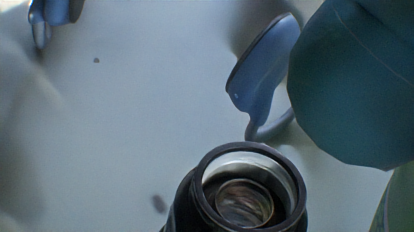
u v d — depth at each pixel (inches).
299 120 3.48
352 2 3.35
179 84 15.01
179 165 14.25
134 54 15.18
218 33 15.66
